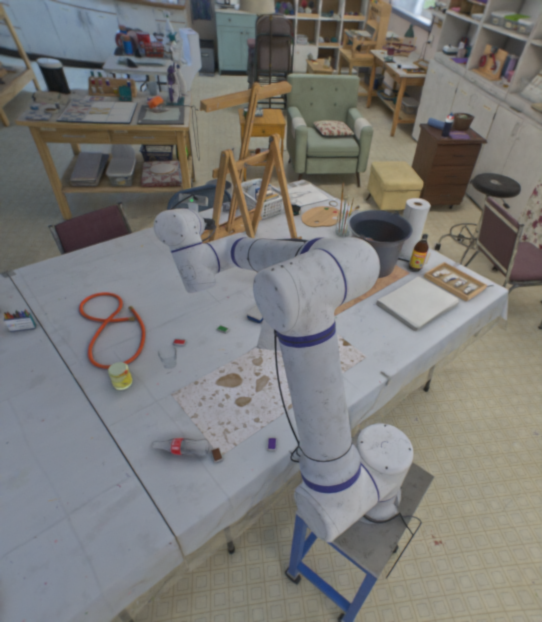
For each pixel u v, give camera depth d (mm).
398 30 6809
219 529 1287
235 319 1818
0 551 1119
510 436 2326
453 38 4972
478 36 4245
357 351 1717
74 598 1048
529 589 1786
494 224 2632
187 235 1231
